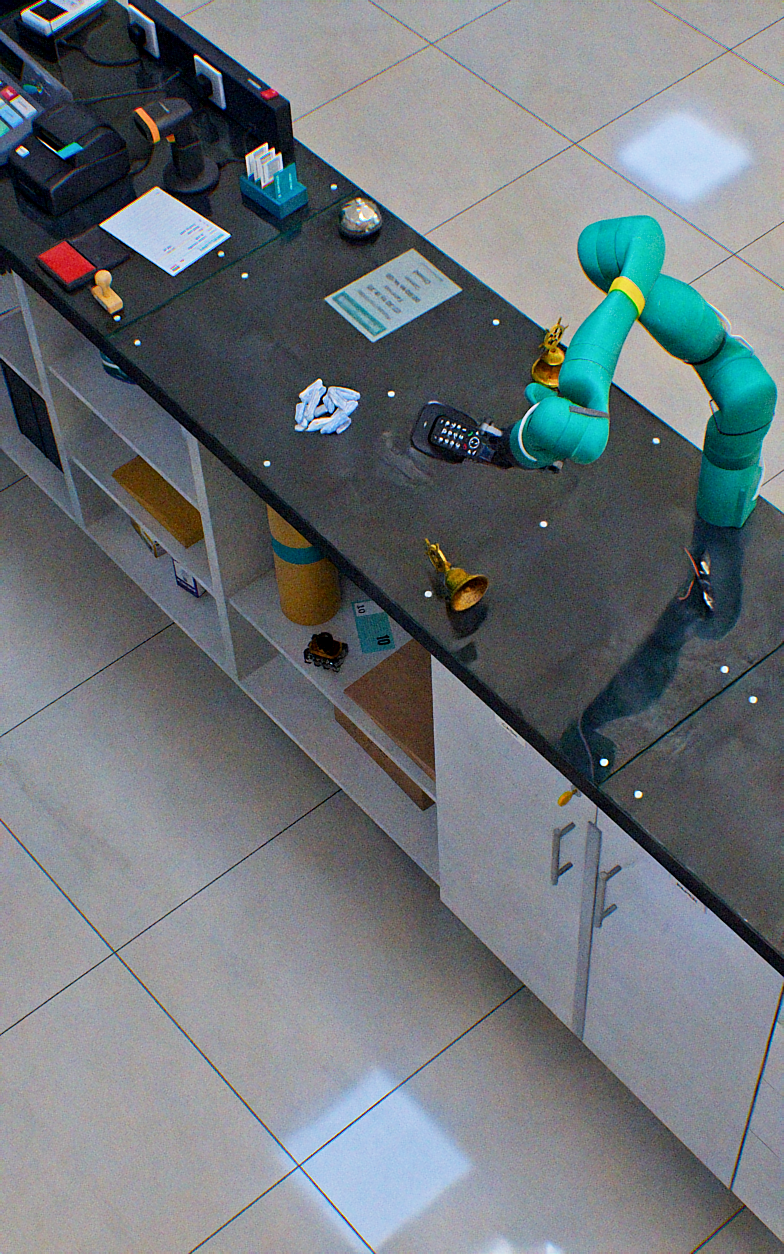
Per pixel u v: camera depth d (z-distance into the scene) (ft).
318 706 14.000
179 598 14.622
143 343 11.987
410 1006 12.989
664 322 9.532
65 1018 13.037
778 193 17.486
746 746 10.106
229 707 14.457
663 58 18.656
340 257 12.364
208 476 12.410
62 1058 12.870
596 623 10.606
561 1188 12.223
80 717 14.458
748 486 10.678
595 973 11.615
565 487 11.178
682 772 10.029
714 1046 10.813
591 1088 12.602
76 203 12.674
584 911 11.157
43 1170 12.425
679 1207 12.123
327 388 11.705
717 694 10.303
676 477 11.189
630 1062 11.981
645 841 9.857
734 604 10.644
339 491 11.228
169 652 14.774
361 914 13.406
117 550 14.917
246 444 11.468
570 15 19.097
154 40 13.361
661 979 10.877
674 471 11.216
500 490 11.185
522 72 18.617
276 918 13.414
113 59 13.621
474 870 12.265
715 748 10.107
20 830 13.907
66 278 12.237
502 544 10.952
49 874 13.688
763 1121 10.857
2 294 14.689
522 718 10.263
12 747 14.325
